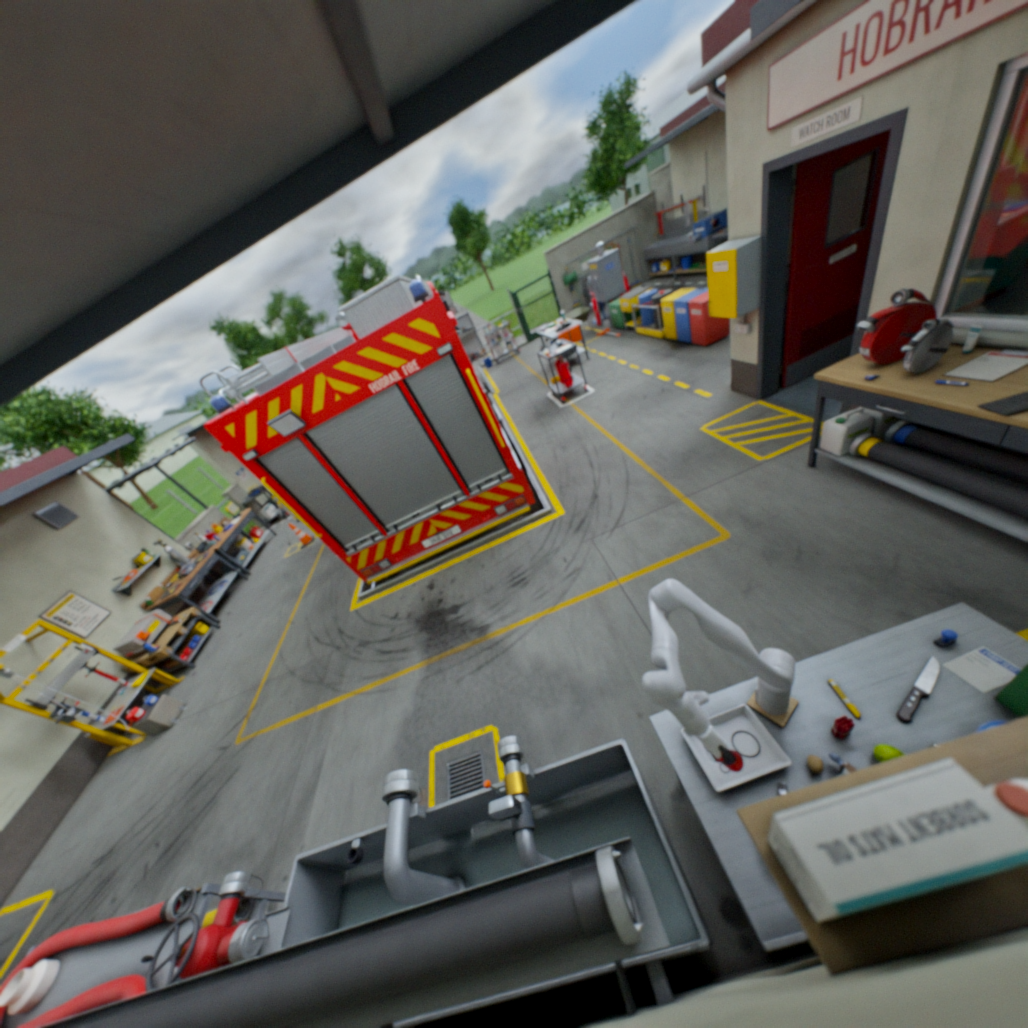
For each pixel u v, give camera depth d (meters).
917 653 1.222
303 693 3.651
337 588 4.945
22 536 4.439
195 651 5.103
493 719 2.587
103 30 0.327
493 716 2.604
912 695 1.138
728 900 1.538
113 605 4.996
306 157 0.711
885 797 0.569
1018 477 2.042
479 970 0.978
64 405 20.355
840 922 0.640
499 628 3.193
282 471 3.561
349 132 0.709
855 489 2.725
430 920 1.005
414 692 3.066
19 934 2.942
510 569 3.718
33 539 4.521
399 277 3.107
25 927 2.968
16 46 0.304
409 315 2.922
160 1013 1.098
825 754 1.135
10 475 4.493
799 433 3.410
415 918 1.119
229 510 6.993
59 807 3.798
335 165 0.742
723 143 7.133
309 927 1.761
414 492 3.929
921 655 1.214
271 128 0.575
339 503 3.865
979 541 2.129
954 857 0.504
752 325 3.699
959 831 0.518
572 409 6.074
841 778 0.768
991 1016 0.235
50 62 0.328
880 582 2.189
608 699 2.355
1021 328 1.981
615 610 2.829
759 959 1.399
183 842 2.930
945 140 1.916
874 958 0.602
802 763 1.142
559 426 5.792
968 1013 0.252
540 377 8.160
